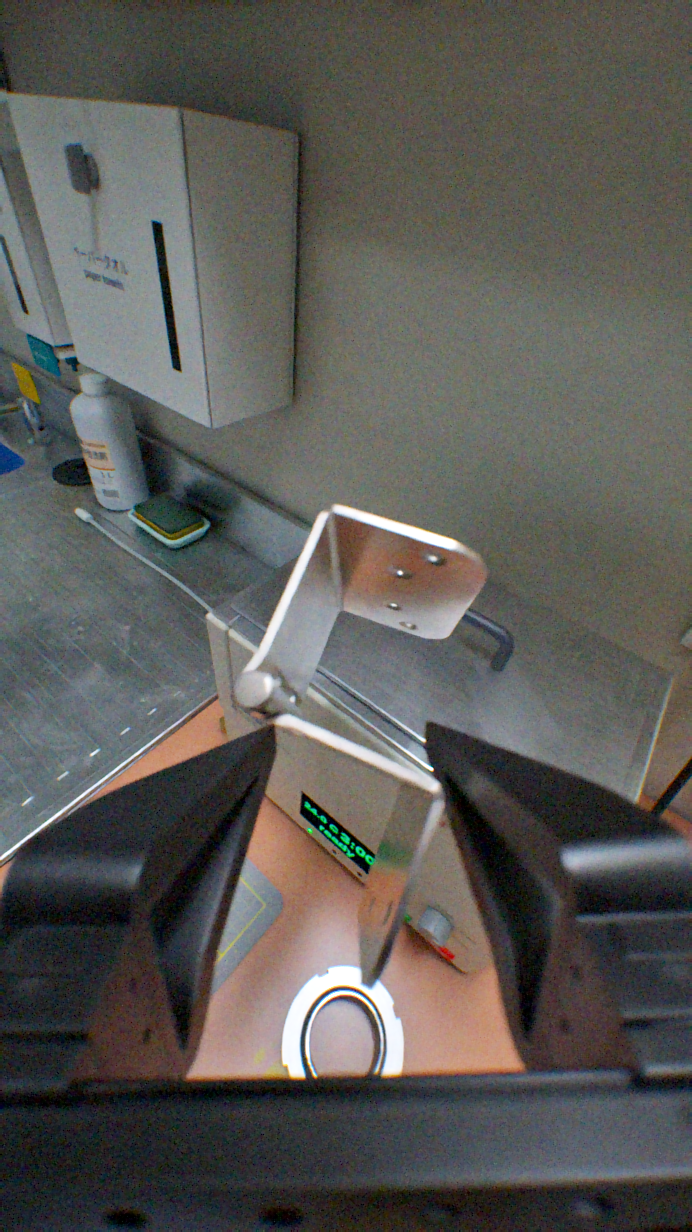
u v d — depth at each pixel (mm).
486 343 403
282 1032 355
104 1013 55
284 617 129
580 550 446
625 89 279
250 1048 346
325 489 620
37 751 492
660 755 506
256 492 717
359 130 379
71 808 452
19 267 602
